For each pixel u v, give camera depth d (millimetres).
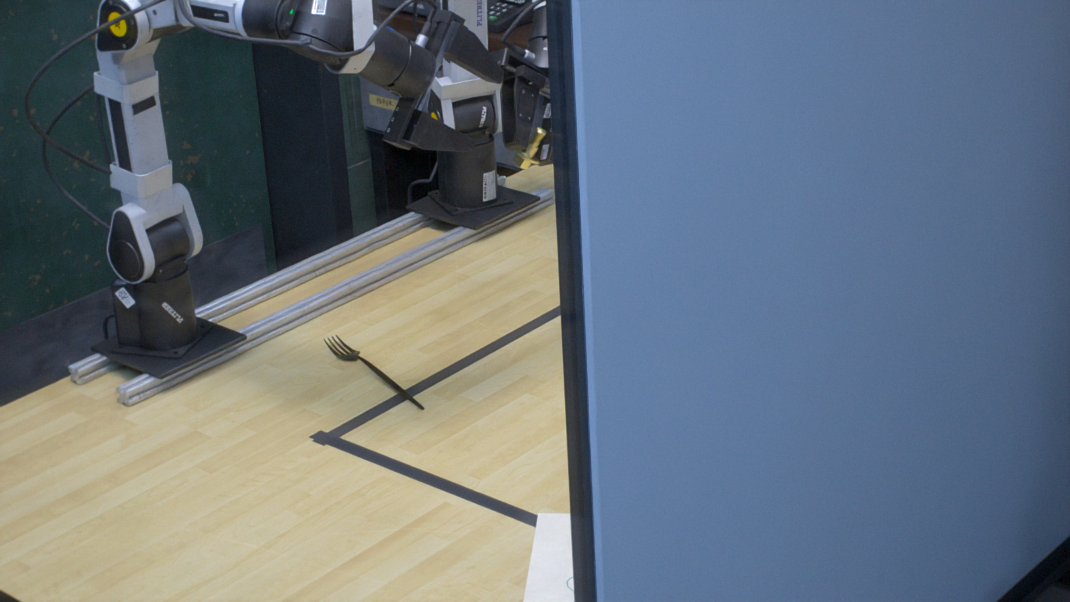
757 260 1306
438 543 1880
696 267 1252
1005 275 1597
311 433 2098
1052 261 1659
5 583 1855
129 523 1945
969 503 1649
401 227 2576
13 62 3562
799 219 1334
